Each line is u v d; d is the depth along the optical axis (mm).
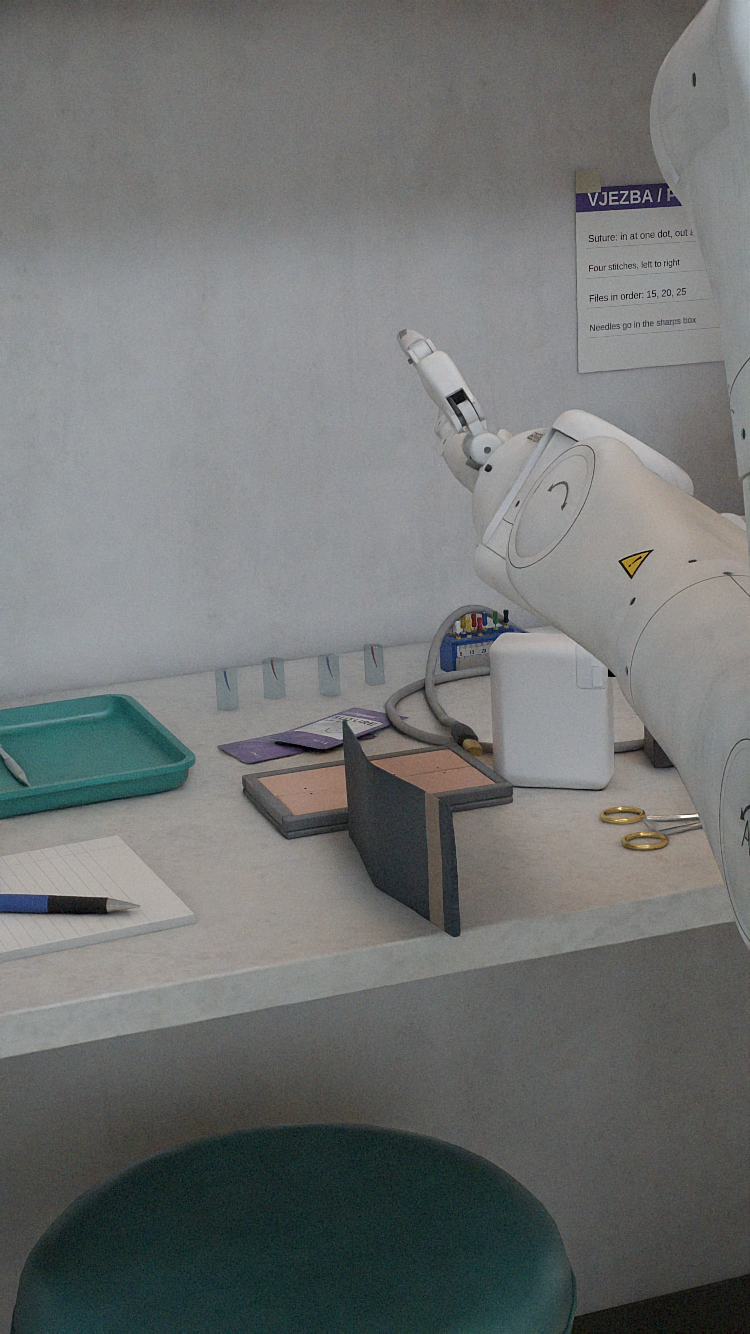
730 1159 1975
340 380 1678
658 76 770
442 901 1137
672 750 814
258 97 1606
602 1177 1932
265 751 1464
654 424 1777
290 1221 1351
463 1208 1356
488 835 1285
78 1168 1759
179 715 1570
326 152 1633
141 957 1128
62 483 1624
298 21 1603
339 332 1669
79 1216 1370
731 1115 1964
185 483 1656
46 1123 1740
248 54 1596
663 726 823
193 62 1584
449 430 1224
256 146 1614
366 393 1688
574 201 1709
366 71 1629
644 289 1743
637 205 1725
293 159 1625
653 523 911
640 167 1721
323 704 1579
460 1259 1298
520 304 1713
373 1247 1317
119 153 1581
